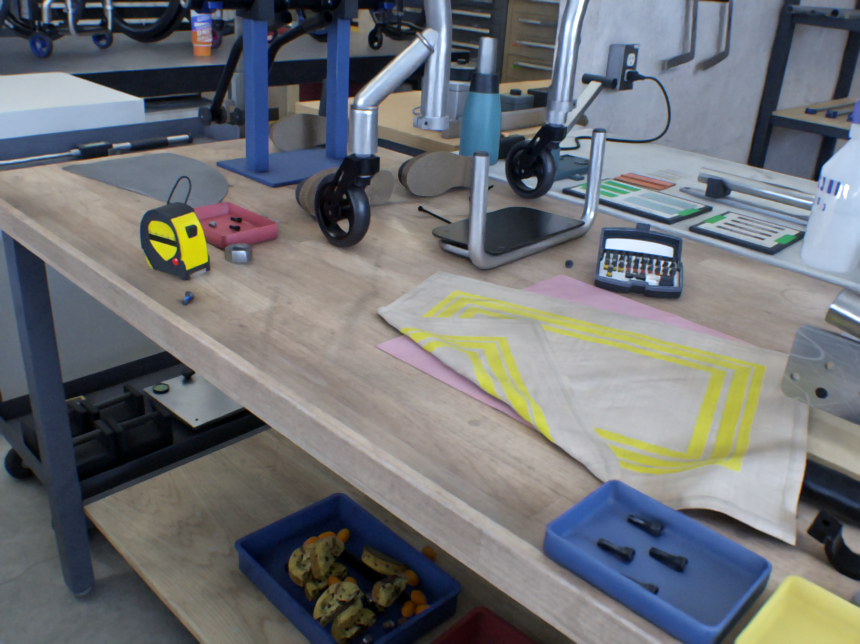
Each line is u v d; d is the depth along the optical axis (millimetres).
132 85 2887
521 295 959
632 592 493
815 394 655
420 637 1321
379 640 1234
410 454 644
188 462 1755
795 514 577
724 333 902
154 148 1966
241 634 1300
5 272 2072
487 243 1060
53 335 1402
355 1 1380
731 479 591
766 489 592
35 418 1467
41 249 1078
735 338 888
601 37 1957
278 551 1483
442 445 659
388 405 712
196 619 1322
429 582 1411
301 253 1050
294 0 1312
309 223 1166
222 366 782
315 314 878
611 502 596
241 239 1051
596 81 1547
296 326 847
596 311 929
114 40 3662
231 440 1845
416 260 1053
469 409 714
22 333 1384
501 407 716
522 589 552
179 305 877
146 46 3506
